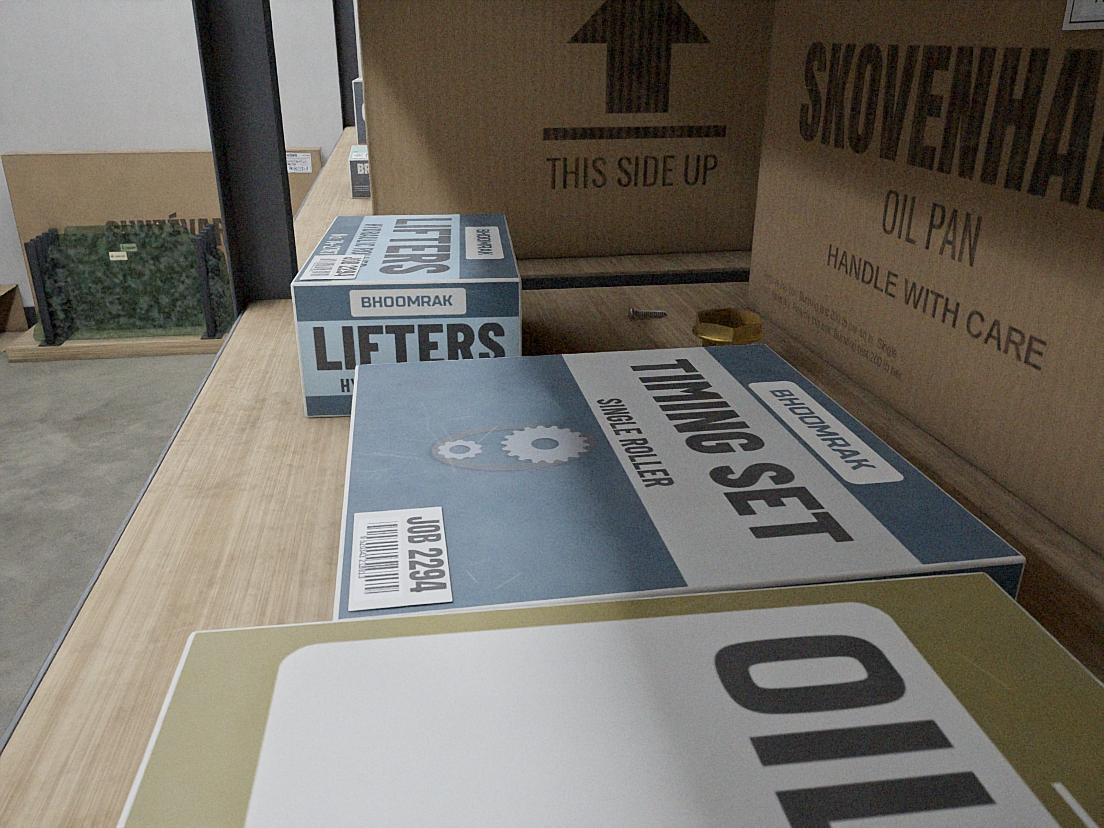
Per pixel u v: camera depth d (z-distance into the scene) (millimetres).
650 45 718
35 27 3424
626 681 164
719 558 248
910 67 426
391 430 328
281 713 156
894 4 435
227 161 617
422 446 315
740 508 274
